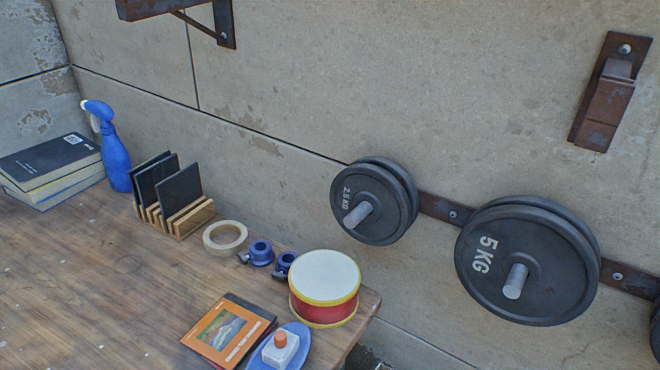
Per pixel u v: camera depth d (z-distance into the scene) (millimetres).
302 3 801
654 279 690
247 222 1222
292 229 1129
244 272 1007
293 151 993
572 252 662
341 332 886
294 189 1052
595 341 807
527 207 680
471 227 728
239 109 1023
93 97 1346
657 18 543
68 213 1151
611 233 698
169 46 1050
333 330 889
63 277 976
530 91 663
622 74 531
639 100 594
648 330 742
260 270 1013
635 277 705
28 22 1193
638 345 765
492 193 777
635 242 685
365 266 1047
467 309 938
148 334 866
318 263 926
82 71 1310
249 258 1017
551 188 716
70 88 1348
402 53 743
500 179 756
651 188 637
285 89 919
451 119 752
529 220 677
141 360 821
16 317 887
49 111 1317
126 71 1191
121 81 1227
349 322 906
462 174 791
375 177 799
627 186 653
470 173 782
